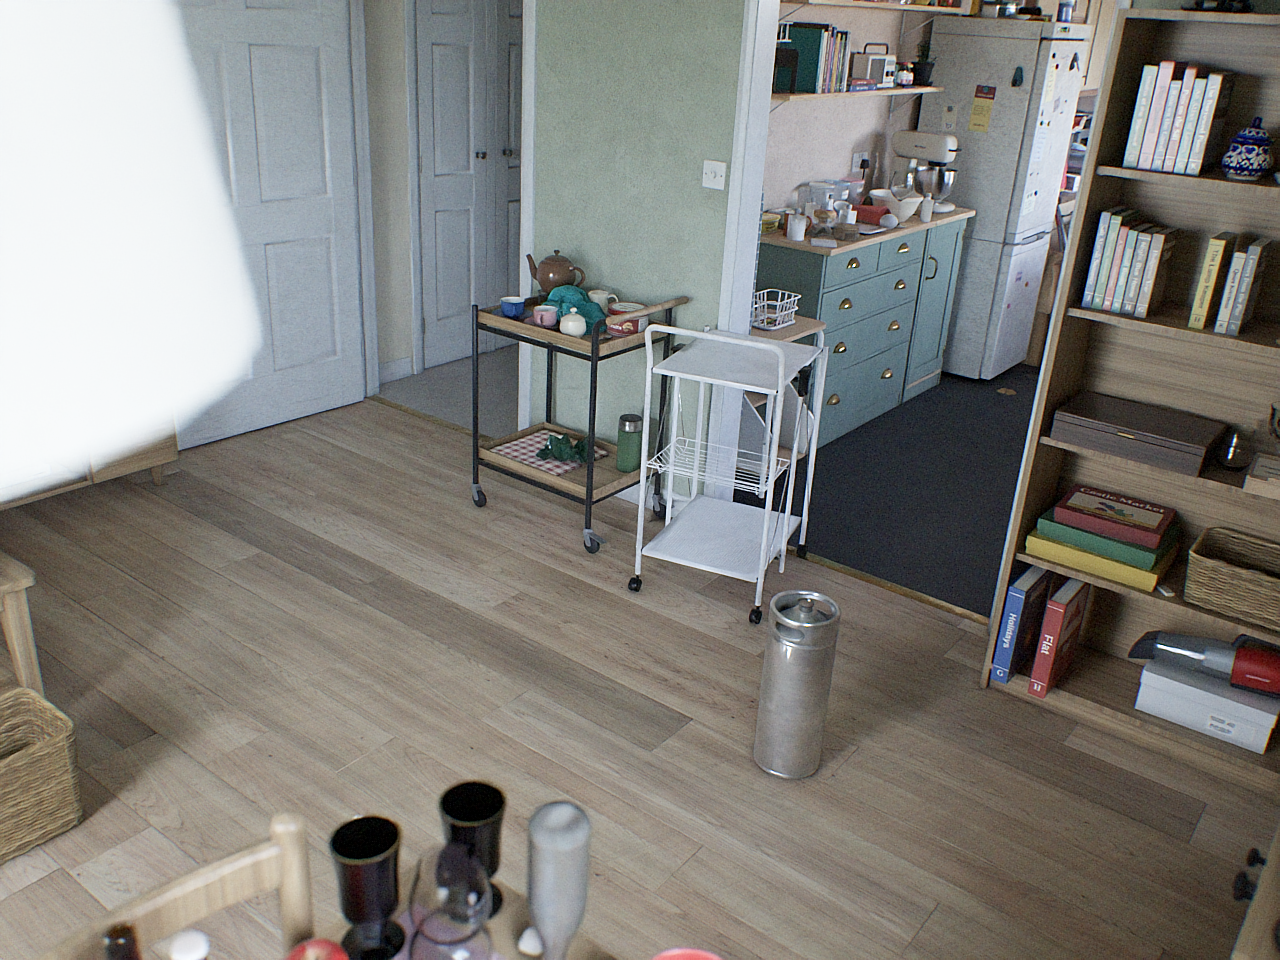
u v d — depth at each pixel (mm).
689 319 3849
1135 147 2608
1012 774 2834
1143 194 2838
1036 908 2412
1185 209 2789
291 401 4782
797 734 2713
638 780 2731
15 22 255
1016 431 5205
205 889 1221
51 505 3941
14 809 2336
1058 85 5380
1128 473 3058
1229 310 2588
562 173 4011
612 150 3847
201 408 4458
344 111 4572
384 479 4305
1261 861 1791
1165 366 2922
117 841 2446
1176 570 2990
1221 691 2864
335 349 4895
